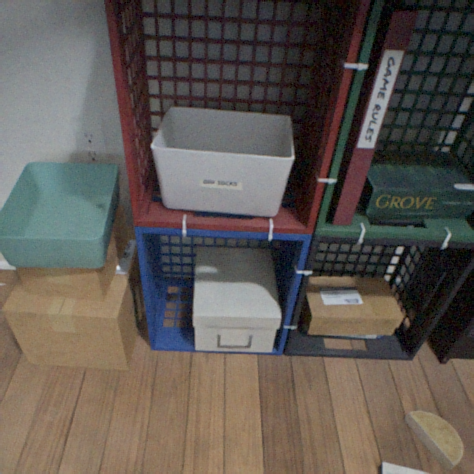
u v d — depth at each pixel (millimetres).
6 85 839
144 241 775
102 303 839
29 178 863
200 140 805
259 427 870
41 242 705
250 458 824
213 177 689
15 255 728
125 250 954
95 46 786
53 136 915
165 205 745
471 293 892
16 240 700
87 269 779
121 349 892
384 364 998
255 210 736
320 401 920
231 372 961
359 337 1043
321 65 737
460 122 879
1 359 956
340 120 607
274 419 885
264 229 730
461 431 886
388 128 891
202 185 702
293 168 875
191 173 687
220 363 977
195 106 864
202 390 925
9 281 1130
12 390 903
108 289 866
